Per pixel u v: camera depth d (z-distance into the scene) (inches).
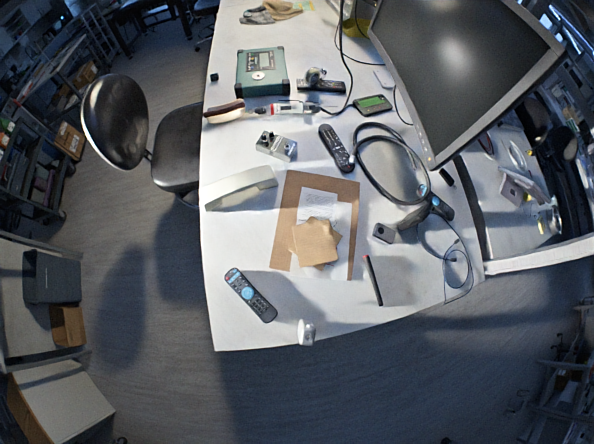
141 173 59.76
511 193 24.26
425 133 14.41
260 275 20.92
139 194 57.74
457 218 22.81
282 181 23.72
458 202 23.45
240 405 41.94
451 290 20.29
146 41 86.07
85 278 49.56
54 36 57.47
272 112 25.37
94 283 49.37
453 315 48.31
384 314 19.80
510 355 41.43
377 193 23.51
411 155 24.55
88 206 56.48
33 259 35.65
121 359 43.28
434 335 46.94
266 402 42.48
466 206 23.32
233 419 40.42
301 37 32.44
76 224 54.53
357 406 41.78
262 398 42.82
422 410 39.64
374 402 41.91
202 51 77.97
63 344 35.18
